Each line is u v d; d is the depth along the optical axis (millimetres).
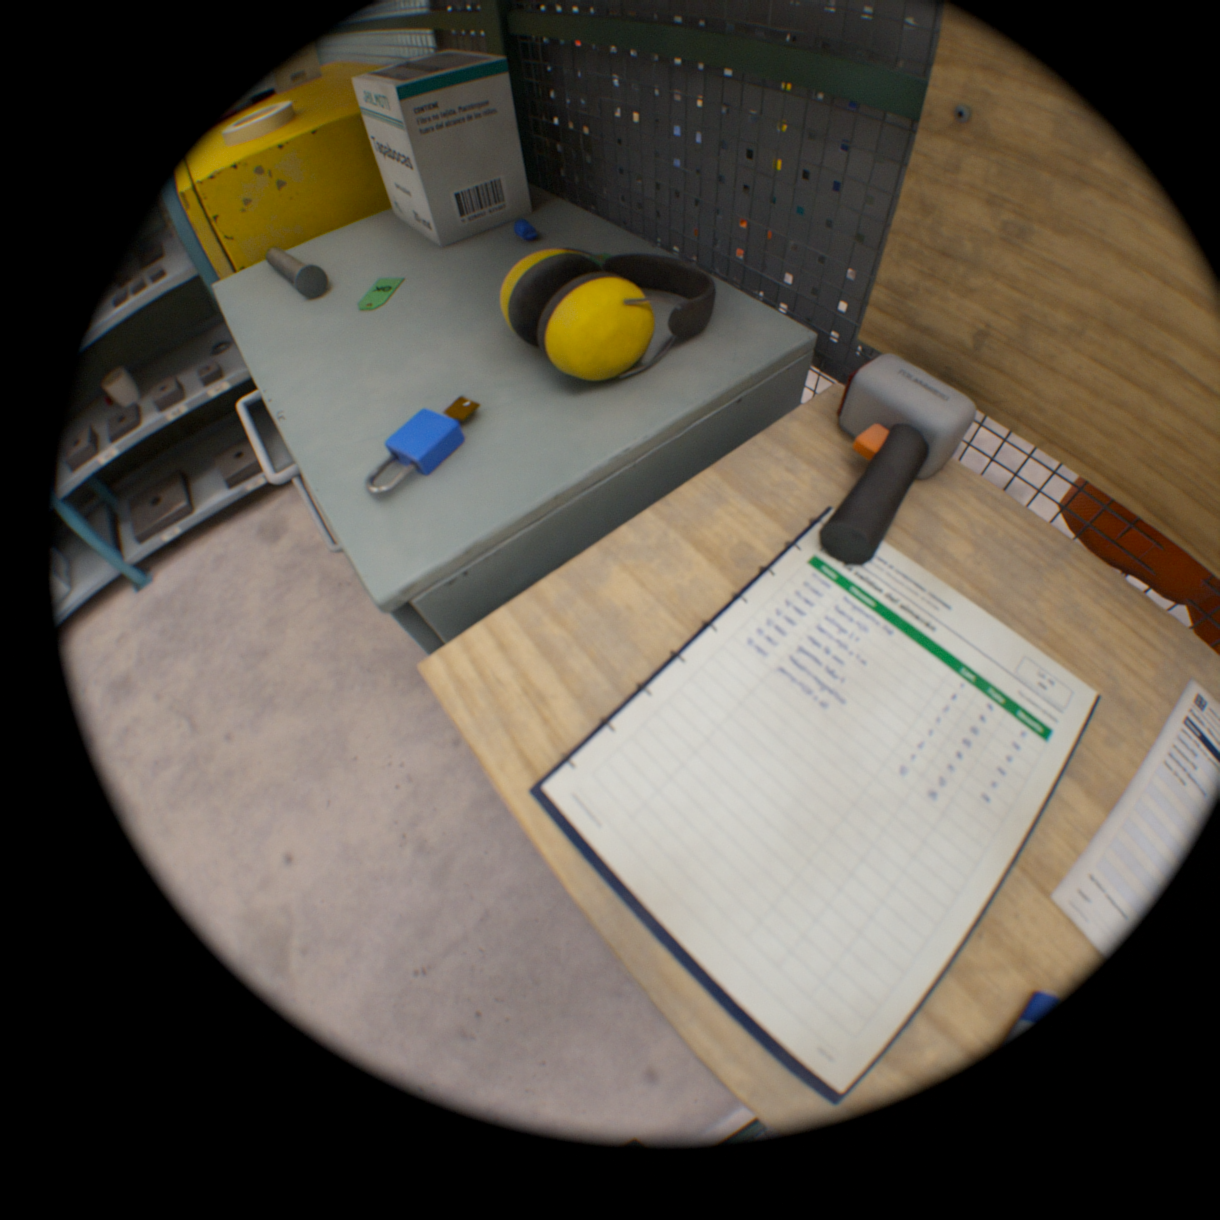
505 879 1068
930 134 326
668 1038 899
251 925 979
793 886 259
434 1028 896
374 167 667
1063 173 278
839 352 592
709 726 308
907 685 320
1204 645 340
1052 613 361
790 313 556
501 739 317
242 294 565
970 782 286
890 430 406
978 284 364
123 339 1353
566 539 427
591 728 321
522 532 384
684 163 545
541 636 356
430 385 451
